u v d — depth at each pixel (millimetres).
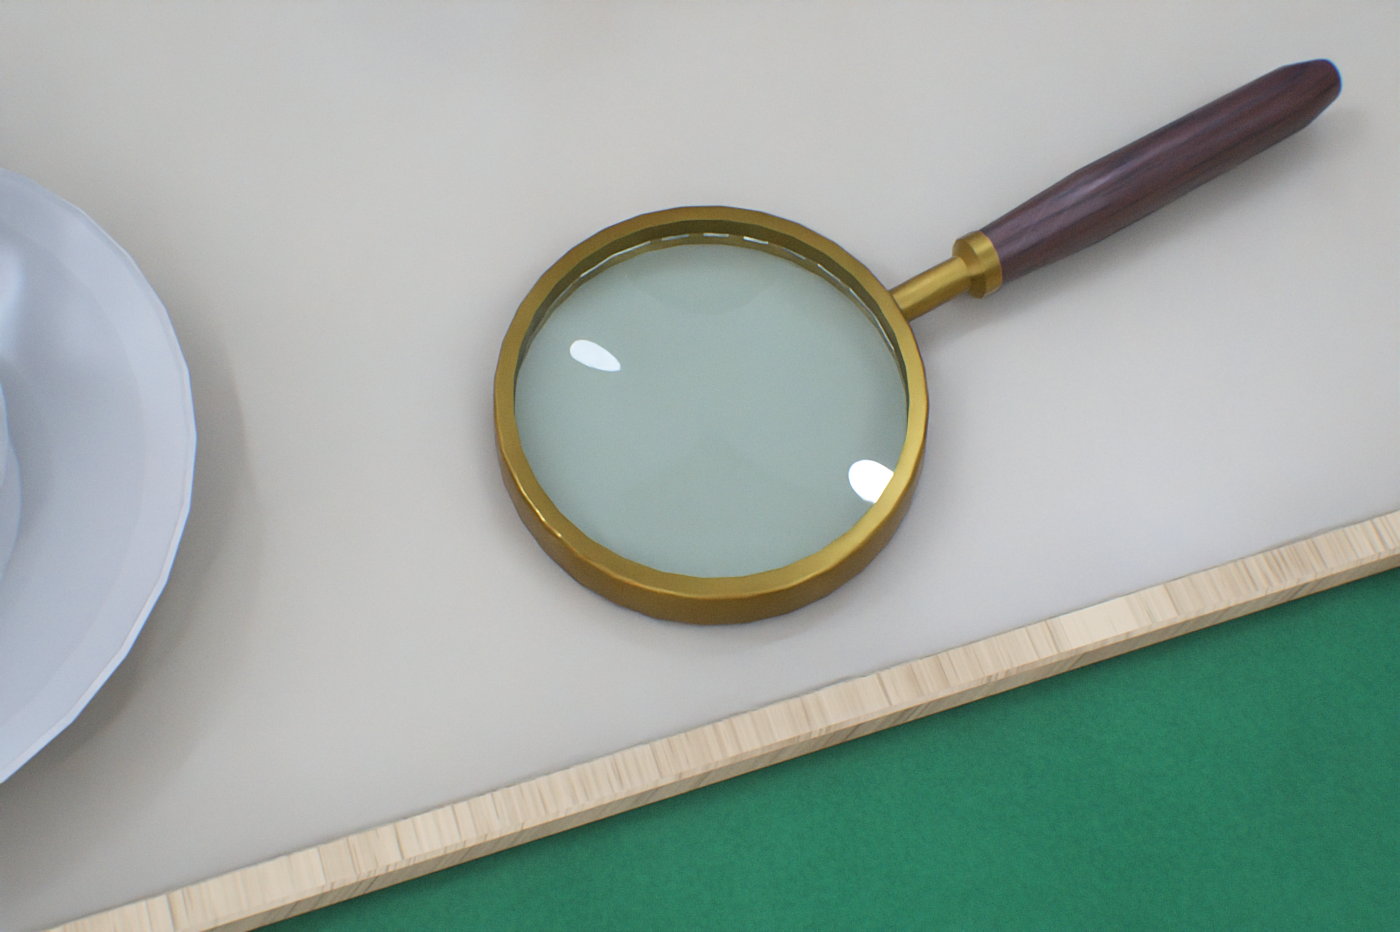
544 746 423
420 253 482
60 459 440
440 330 472
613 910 400
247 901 391
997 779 417
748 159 500
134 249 479
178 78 505
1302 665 433
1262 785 419
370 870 395
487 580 441
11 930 399
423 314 474
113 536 426
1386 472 465
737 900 402
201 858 408
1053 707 425
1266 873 410
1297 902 407
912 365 459
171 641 431
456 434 458
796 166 500
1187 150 488
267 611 435
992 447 463
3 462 422
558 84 509
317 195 489
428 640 433
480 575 441
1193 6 532
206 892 391
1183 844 412
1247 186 503
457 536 446
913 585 445
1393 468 465
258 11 516
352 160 495
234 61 508
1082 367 475
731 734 412
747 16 523
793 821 410
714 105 508
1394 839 414
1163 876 408
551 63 512
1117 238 494
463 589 440
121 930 387
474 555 444
